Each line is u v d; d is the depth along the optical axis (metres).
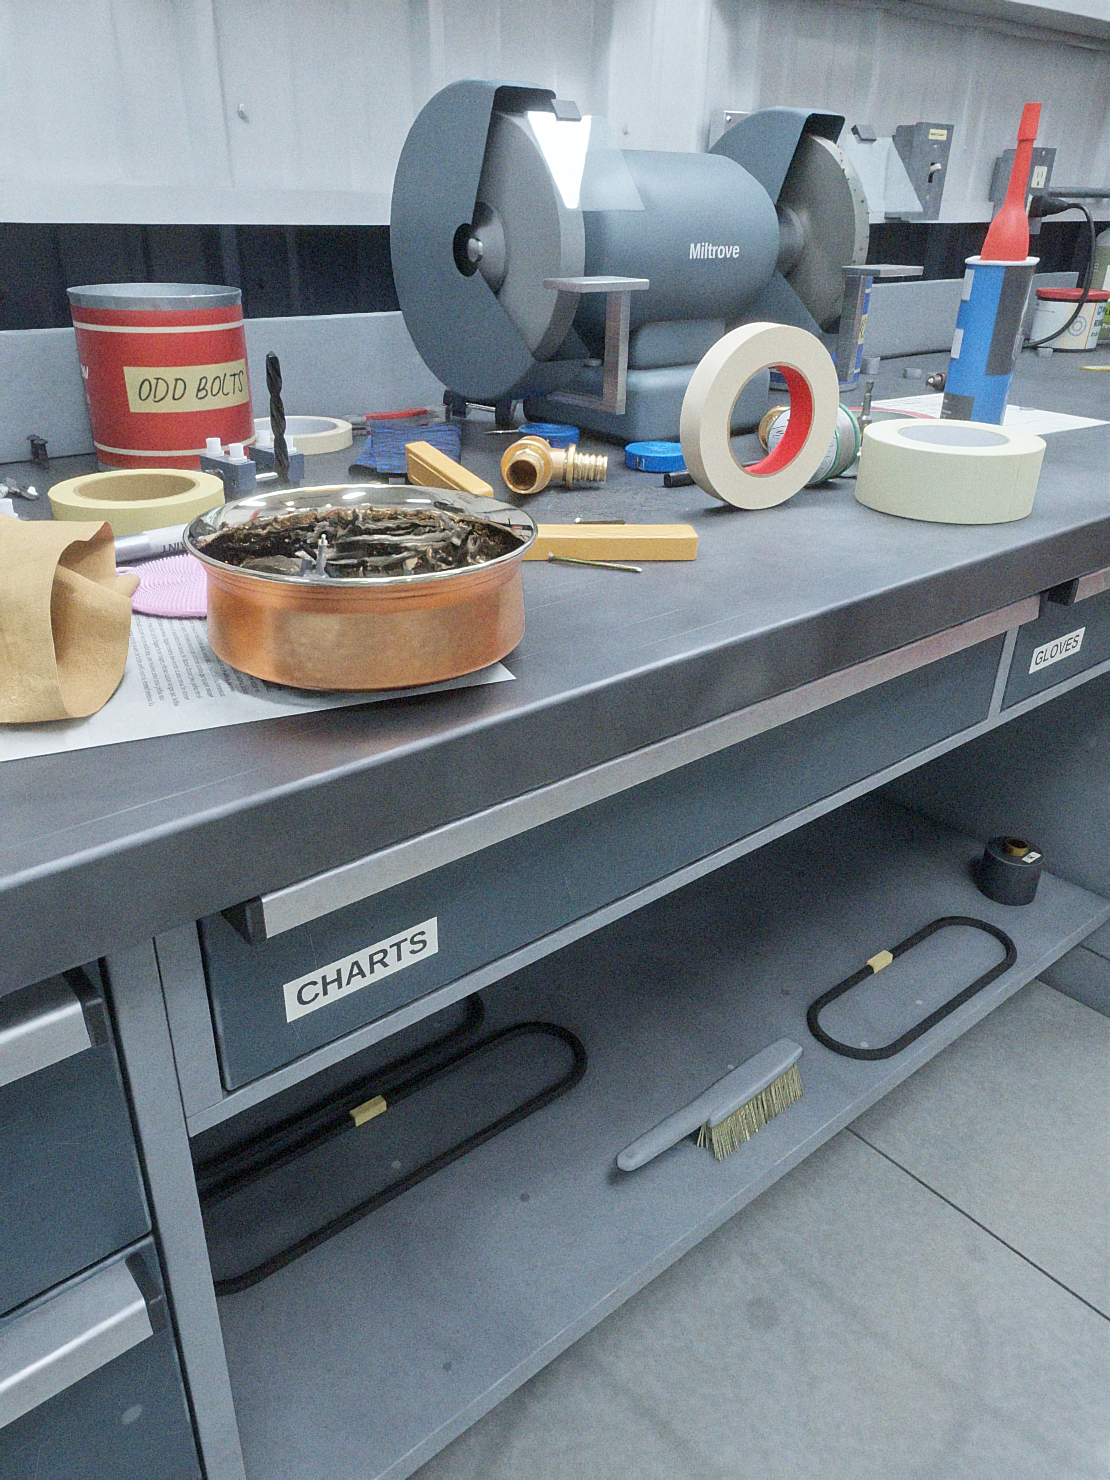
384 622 0.457
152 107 0.905
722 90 1.282
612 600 0.620
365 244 1.061
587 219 0.913
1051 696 0.948
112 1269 0.491
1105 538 0.819
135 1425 0.538
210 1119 0.499
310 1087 1.230
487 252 0.889
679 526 0.701
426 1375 0.935
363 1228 1.065
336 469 0.901
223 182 0.943
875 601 0.644
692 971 1.425
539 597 0.622
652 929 1.505
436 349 0.961
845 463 0.869
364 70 1.003
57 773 0.425
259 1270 1.012
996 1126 1.453
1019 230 0.856
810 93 1.374
